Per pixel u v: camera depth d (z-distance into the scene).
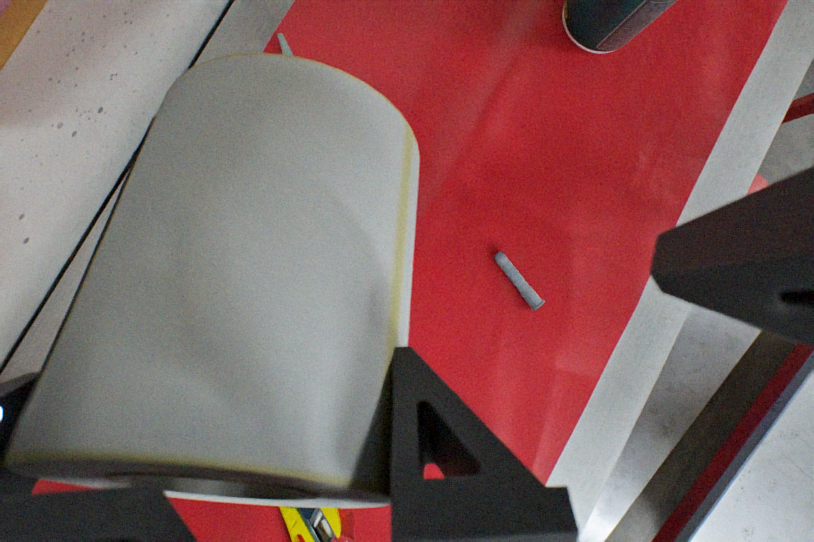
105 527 0.071
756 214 0.083
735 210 0.089
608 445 0.405
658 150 0.423
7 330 0.364
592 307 0.408
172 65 0.383
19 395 0.121
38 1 0.213
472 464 0.103
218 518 0.378
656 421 1.068
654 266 0.089
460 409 0.110
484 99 0.411
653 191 0.419
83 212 0.374
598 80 0.423
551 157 0.415
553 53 0.421
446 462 0.118
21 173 0.296
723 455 0.547
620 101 0.423
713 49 0.432
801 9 0.442
